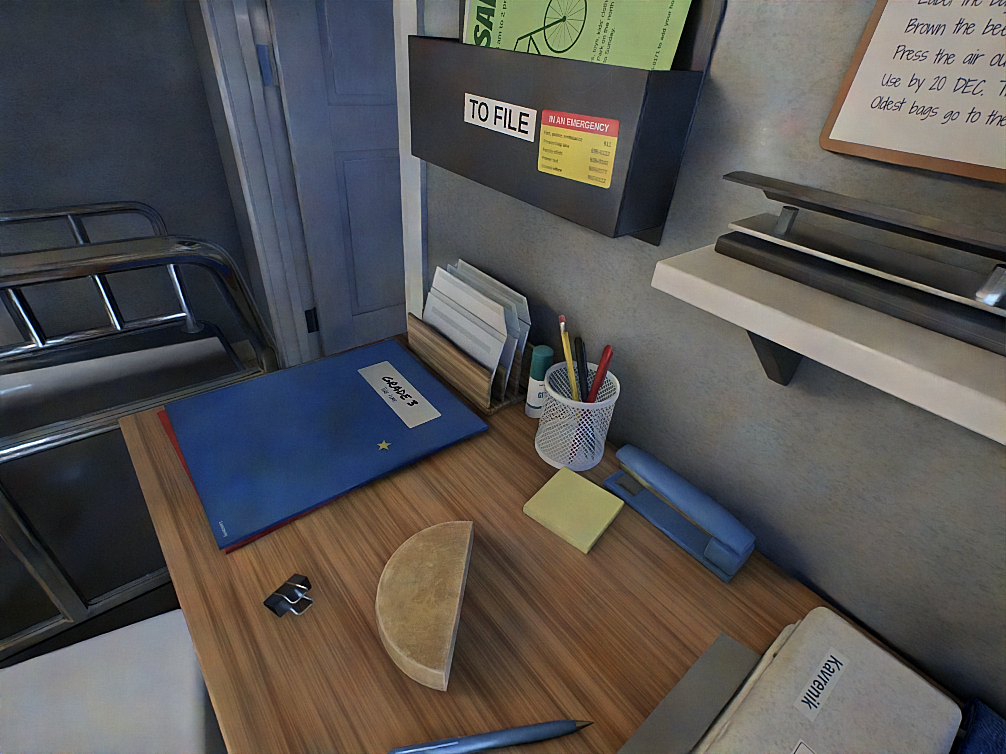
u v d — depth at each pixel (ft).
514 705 1.207
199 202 5.370
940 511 1.249
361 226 5.531
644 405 1.873
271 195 4.909
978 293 0.856
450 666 1.257
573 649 1.325
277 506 1.589
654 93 1.243
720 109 1.336
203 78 4.848
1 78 4.113
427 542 1.453
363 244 5.652
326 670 1.239
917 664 1.416
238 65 4.287
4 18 3.980
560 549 1.575
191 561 1.449
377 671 1.245
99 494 3.484
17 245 4.646
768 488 1.588
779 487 1.558
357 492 1.698
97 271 1.648
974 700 1.268
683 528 1.644
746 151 1.320
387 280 6.079
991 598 1.230
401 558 1.405
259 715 1.153
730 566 1.490
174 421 1.869
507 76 1.547
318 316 5.821
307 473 1.710
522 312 2.081
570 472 1.806
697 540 1.609
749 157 1.319
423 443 1.874
